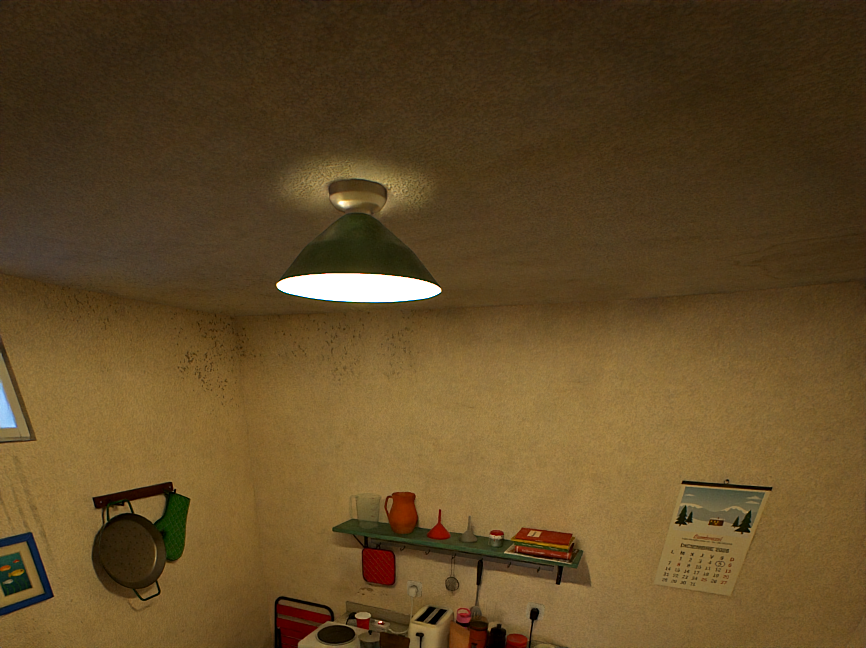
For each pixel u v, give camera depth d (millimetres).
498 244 1016
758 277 1357
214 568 2539
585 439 1904
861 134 600
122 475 1965
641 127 567
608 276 1314
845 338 1508
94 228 986
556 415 1910
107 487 1919
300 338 2208
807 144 620
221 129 581
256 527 2768
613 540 2021
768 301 1539
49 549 1772
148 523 2046
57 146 648
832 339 1519
